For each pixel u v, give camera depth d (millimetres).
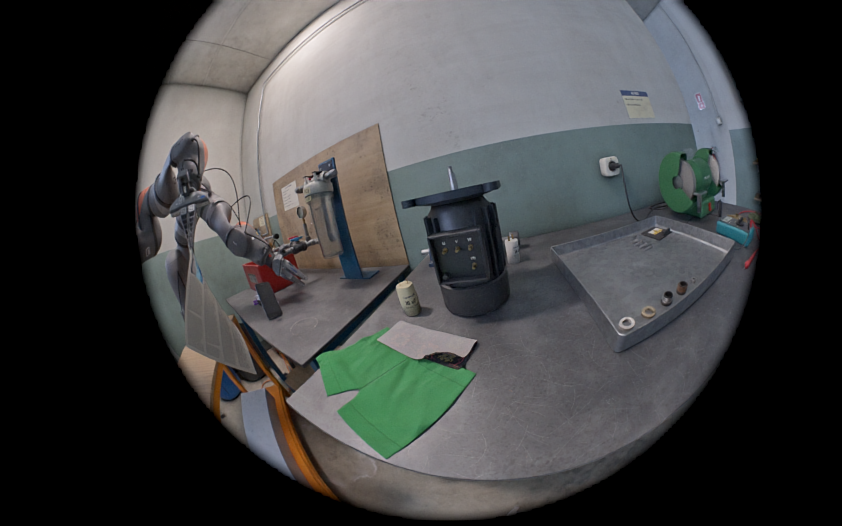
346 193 826
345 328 383
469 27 601
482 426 102
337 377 175
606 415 55
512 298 337
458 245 290
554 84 573
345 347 255
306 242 748
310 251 950
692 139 376
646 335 110
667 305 124
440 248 297
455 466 54
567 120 586
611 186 576
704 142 581
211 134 716
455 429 103
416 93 697
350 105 771
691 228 199
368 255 842
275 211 1015
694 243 175
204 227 679
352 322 413
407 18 647
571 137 593
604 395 81
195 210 165
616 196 575
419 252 784
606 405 67
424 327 305
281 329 337
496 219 341
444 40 635
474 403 136
